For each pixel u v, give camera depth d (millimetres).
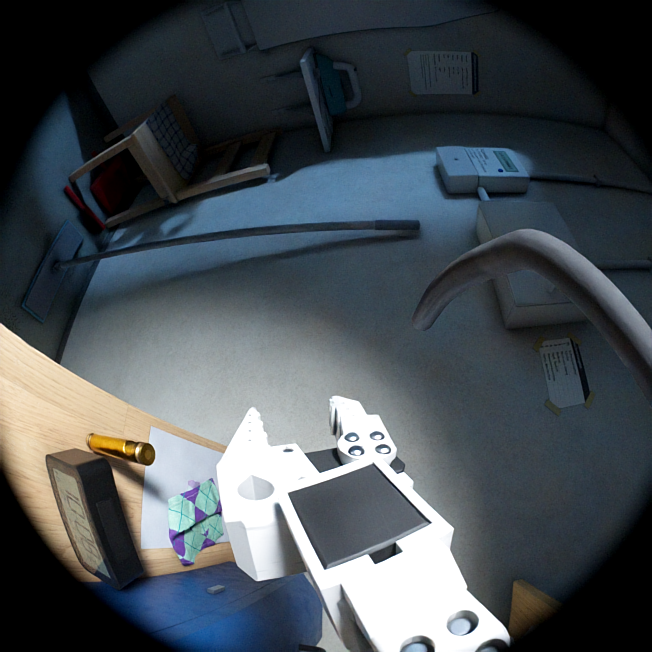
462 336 627
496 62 852
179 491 377
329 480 78
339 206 892
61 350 874
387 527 60
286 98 1098
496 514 444
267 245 869
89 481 176
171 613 177
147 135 857
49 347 842
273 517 81
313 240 841
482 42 785
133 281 944
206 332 762
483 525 440
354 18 737
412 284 712
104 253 825
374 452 111
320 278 771
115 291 947
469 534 438
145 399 702
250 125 1206
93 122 946
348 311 710
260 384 664
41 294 795
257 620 233
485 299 656
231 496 89
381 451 110
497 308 640
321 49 898
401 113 1152
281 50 893
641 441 409
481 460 501
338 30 787
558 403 510
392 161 967
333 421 178
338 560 52
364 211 861
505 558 396
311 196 943
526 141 938
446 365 605
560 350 559
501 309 630
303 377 654
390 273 738
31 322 759
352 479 78
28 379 183
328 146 1031
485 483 479
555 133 956
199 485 408
